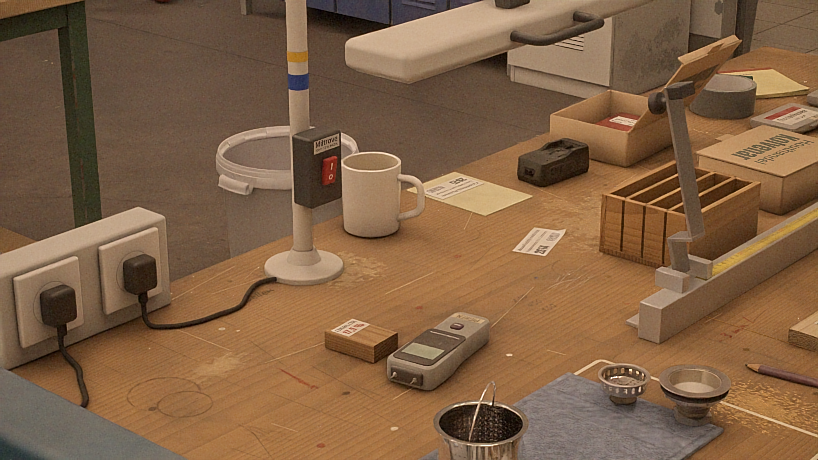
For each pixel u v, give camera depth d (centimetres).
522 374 174.6
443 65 142.4
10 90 586.3
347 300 192.9
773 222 216.7
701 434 161.1
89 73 362.8
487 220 217.5
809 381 171.6
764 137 231.7
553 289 195.9
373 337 178.3
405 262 203.9
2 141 531.6
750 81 263.2
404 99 575.1
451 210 221.1
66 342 180.7
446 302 192.4
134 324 186.7
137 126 546.4
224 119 553.5
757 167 219.6
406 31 145.3
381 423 164.3
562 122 242.2
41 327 176.2
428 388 170.6
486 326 180.5
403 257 205.4
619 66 566.2
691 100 245.6
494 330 185.0
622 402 165.7
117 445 115.8
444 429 146.2
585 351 179.9
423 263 203.6
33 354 177.4
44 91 585.0
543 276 199.6
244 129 543.1
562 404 167.1
